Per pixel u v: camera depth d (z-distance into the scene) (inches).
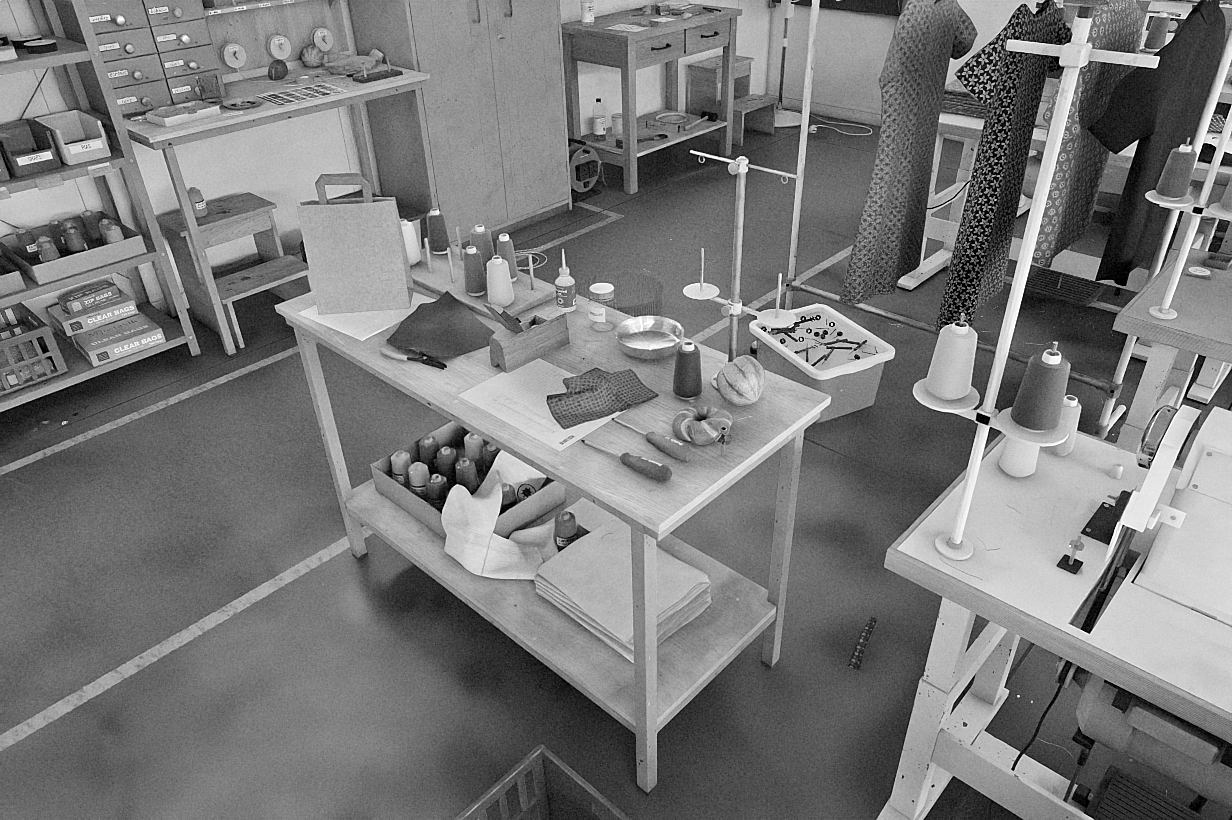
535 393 69.66
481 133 167.15
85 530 105.82
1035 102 106.59
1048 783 72.60
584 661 76.09
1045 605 52.15
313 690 84.98
